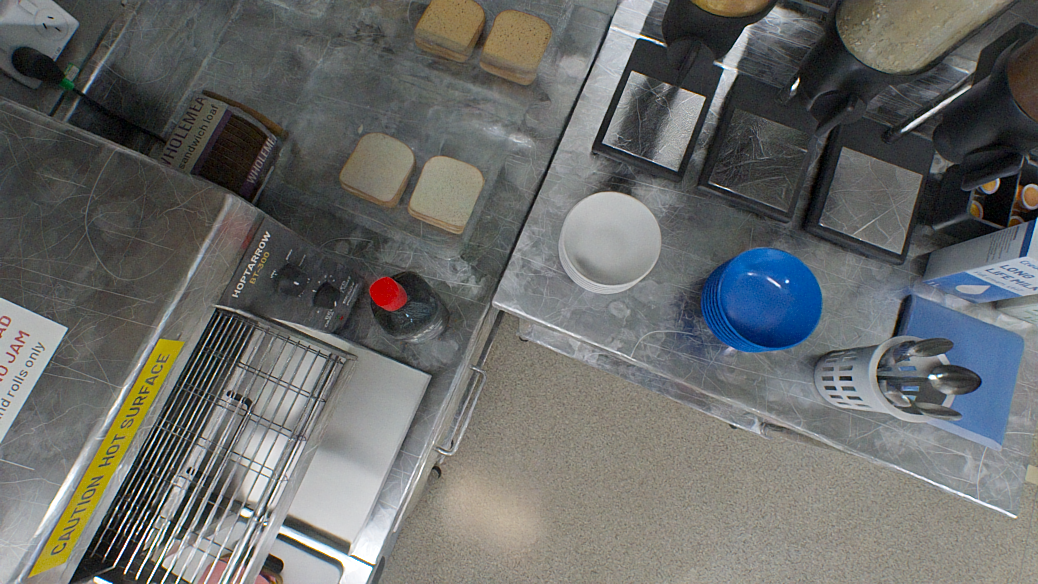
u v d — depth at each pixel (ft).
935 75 2.386
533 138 2.791
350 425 2.350
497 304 2.613
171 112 2.824
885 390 2.010
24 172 1.366
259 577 2.251
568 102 2.833
